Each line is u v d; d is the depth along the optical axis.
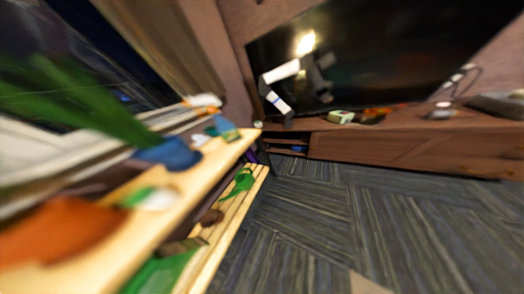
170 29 0.361
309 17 0.400
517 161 0.414
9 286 0.166
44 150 0.295
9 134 0.258
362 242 0.510
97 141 0.366
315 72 0.464
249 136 0.424
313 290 0.433
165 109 0.499
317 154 0.847
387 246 0.481
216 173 0.284
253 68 0.624
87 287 0.141
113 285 0.149
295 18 0.414
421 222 0.517
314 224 0.613
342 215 0.616
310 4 0.473
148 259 0.310
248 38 0.649
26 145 0.276
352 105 0.607
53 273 0.166
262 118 1.208
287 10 0.509
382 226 0.539
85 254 0.174
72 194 0.307
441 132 0.421
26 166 0.280
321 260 0.494
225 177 0.888
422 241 0.469
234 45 0.705
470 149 0.436
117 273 0.150
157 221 0.199
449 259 0.417
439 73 0.405
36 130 0.285
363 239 0.517
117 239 0.188
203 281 0.395
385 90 0.502
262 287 0.471
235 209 0.601
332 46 0.442
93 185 0.335
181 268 0.372
